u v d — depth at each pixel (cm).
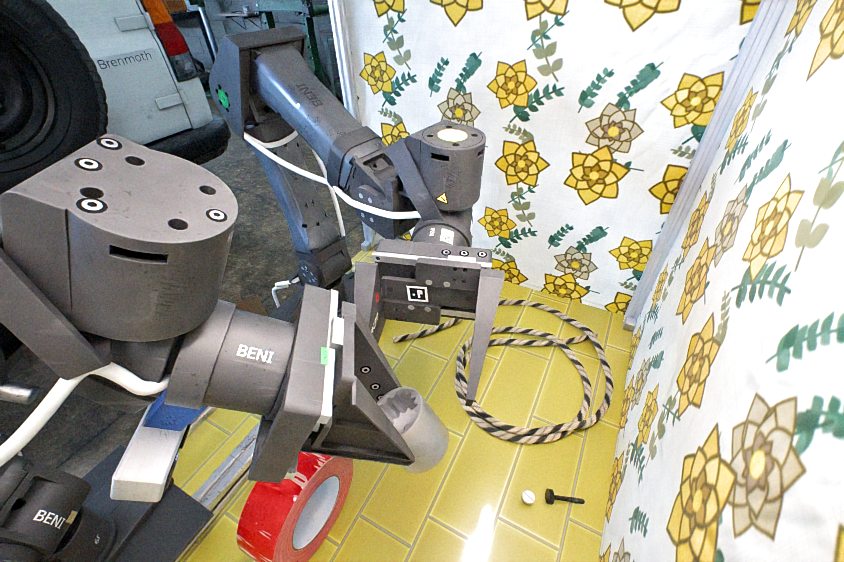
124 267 13.8
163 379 19.3
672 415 34.1
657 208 58.6
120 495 21.3
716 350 28.9
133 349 18.1
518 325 71.5
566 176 62.3
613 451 52.9
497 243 76.6
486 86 60.0
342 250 61.8
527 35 53.4
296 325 23.1
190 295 16.2
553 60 53.7
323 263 59.8
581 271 71.3
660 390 40.4
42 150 129.0
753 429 20.6
